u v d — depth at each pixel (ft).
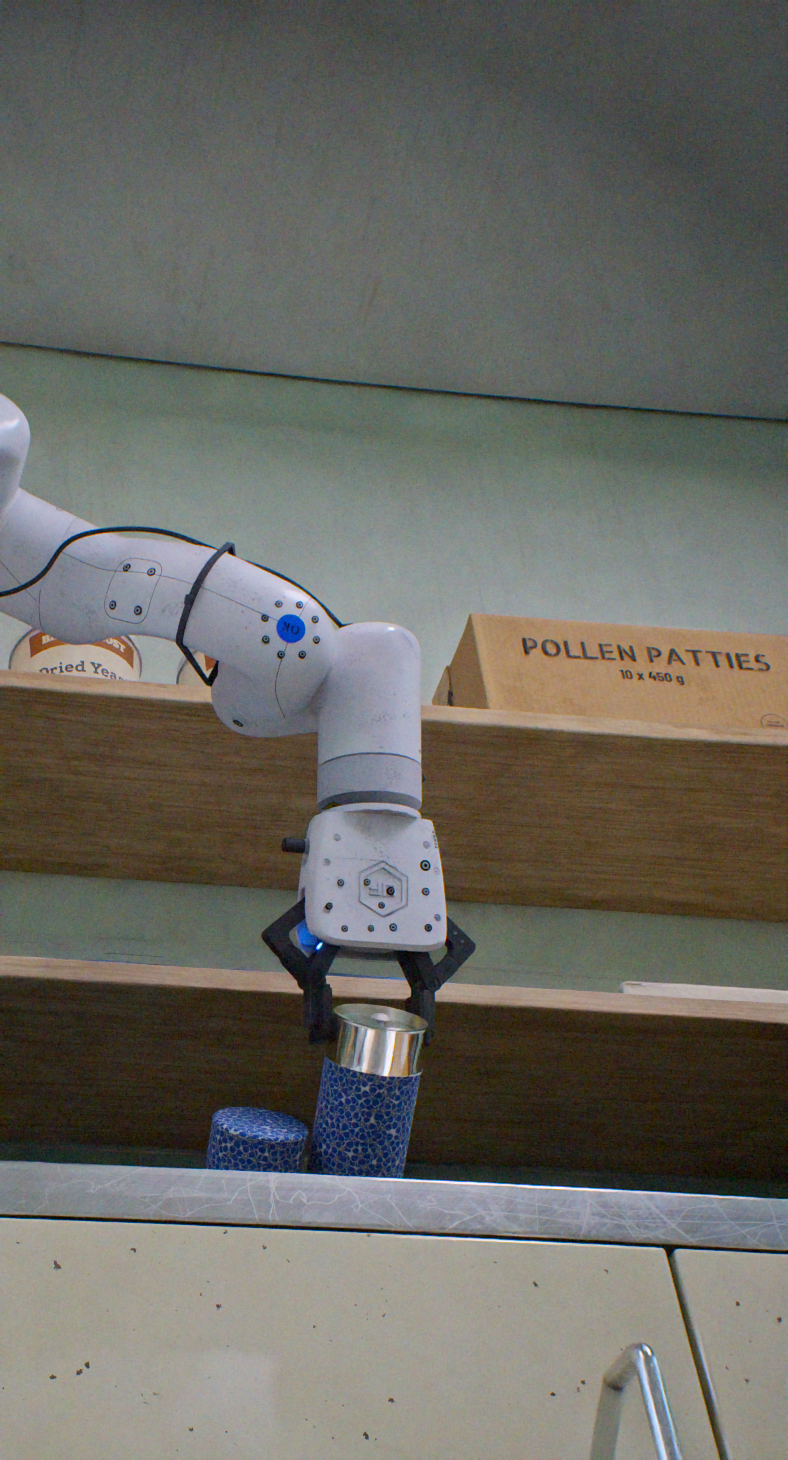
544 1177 5.488
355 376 7.685
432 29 6.592
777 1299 2.972
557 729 5.445
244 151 6.895
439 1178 5.425
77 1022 4.764
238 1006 4.733
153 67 6.642
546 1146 5.396
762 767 5.624
